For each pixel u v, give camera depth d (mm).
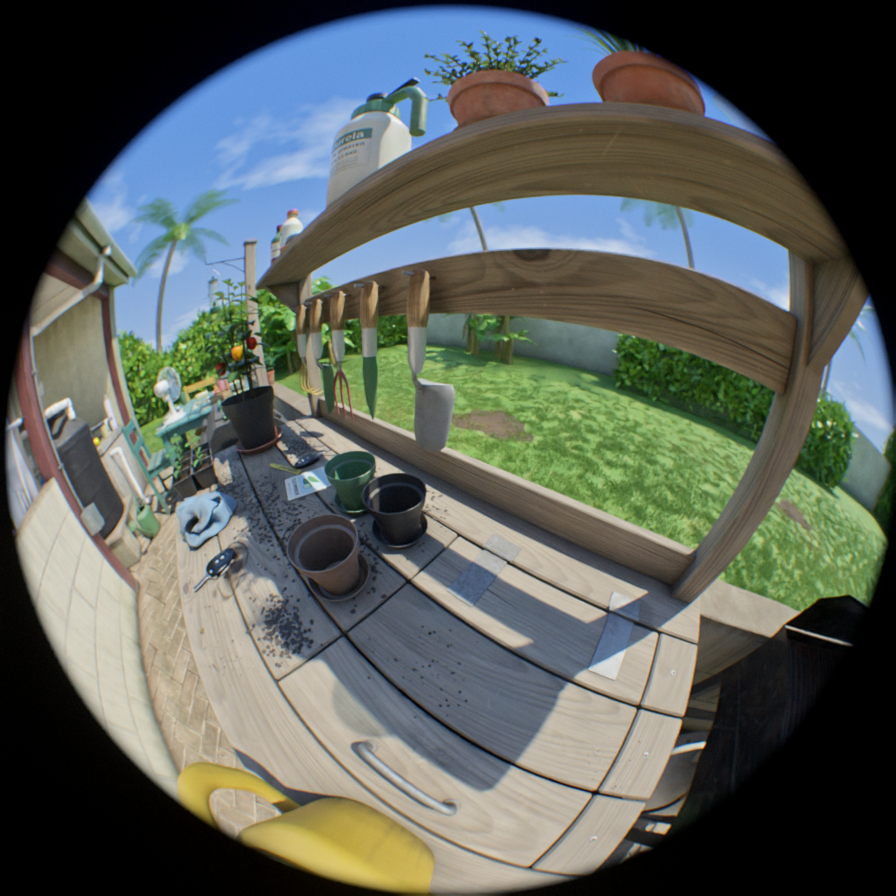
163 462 1127
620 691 148
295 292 569
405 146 169
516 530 386
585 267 198
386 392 3790
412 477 373
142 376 2770
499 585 300
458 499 453
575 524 340
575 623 240
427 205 212
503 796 68
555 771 85
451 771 99
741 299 99
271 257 437
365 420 605
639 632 207
